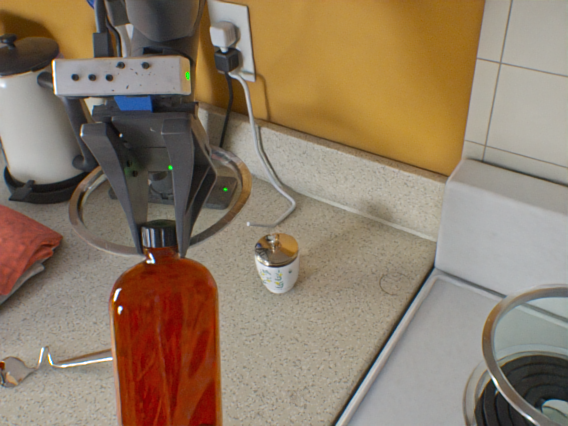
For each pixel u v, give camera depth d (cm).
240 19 81.5
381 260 80.4
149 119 43.6
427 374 66.6
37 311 77.4
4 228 81.0
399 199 82.0
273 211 89.6
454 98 70.6
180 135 43.2
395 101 75.6
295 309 74.8
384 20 69.8
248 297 76.8
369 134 81.1
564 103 62.6
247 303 76.1
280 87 85.4
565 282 67.7
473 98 68.2
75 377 69.2
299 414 63.6
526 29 60.4
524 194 66.3
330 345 70.3
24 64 83.9
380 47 72.2
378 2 68.9
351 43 74.2
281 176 93.3
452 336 70.4
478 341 69.6
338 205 89.5
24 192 90.6
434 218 80.5
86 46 106.1
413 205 81.2
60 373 69.7
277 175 93.7
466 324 71.6
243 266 81.2
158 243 48.4
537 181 67.9
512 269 71.0
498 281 73.4
